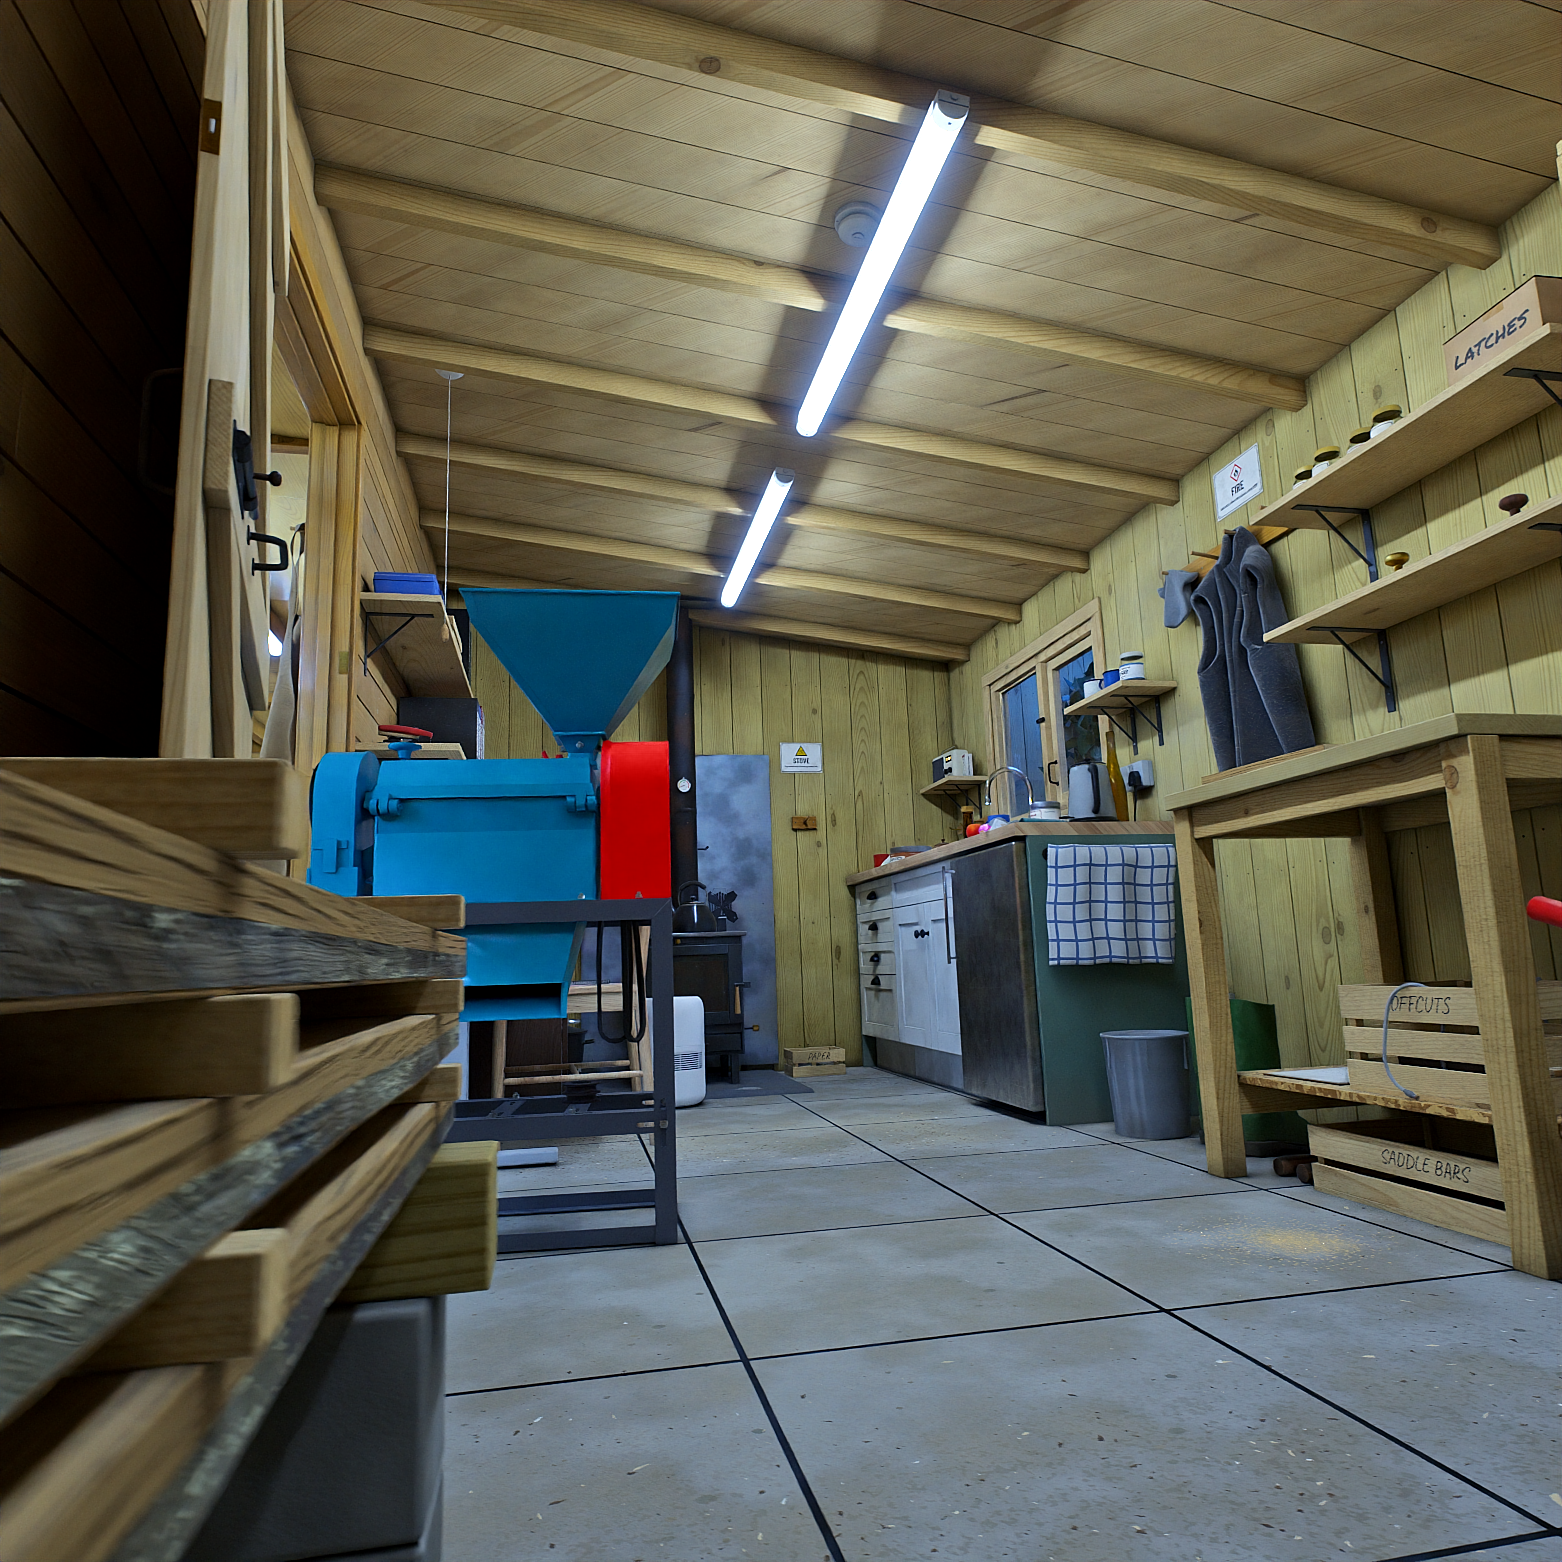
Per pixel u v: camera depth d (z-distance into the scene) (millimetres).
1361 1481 984
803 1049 4802
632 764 2116
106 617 1264
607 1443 1119
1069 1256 1746
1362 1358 1274
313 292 2265
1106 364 2703
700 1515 966
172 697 893
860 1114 3426
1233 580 2915
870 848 5152
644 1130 1947
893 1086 4142
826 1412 1176
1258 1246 1763
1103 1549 888
